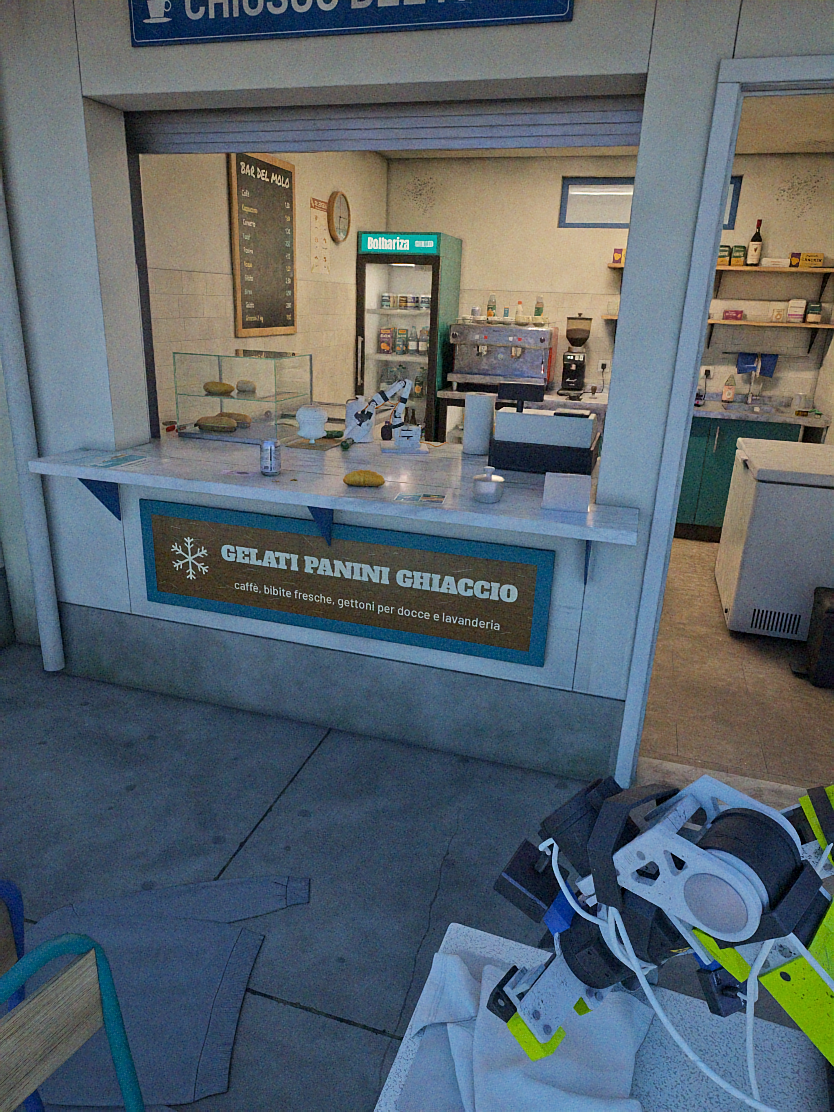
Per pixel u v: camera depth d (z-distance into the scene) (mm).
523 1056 792
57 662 3000
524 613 2389
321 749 2642
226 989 1714
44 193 2470
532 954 949
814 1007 417
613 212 5342
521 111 2206
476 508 2139
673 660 3412
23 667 3126
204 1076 1525
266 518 2563
